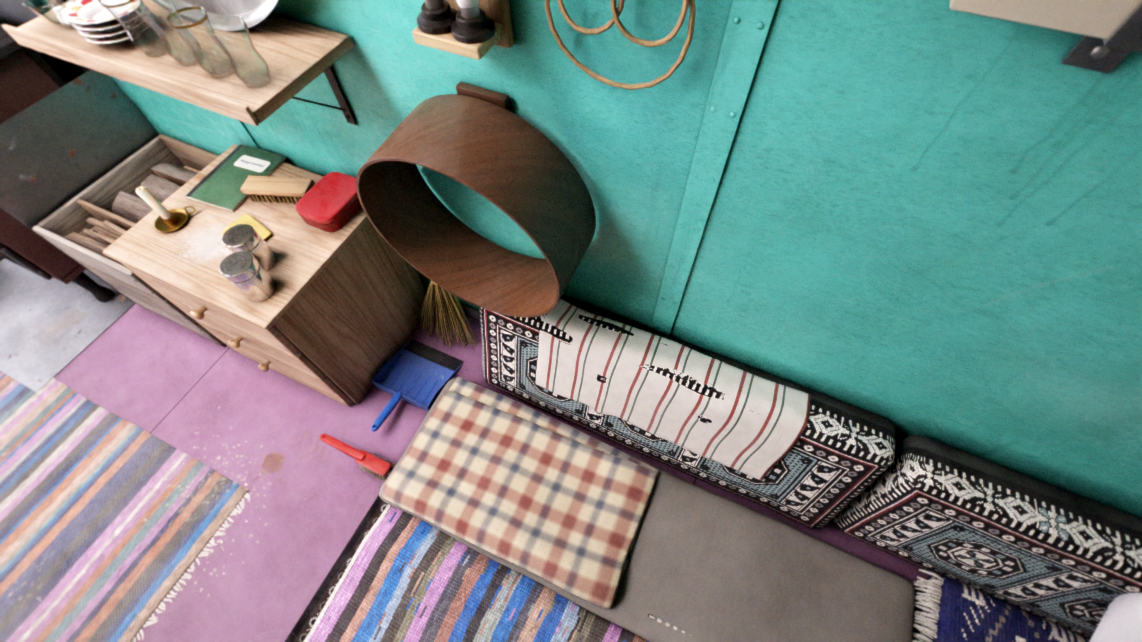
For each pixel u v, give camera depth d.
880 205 0.699
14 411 1.479
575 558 1.144
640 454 1.394
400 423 1.449
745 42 0.600
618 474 1.260
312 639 1.162
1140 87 0.482
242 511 1.324
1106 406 0.809
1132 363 0.726
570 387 1.272
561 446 1.305
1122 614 0.929
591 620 1.177
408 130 0.824
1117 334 0.700
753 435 1.100
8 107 1.286
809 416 1.048
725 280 0.967
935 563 1.156
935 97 0.565
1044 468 1.004
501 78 0.809
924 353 0.891
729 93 0.660
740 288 0.966
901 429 1.108
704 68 0.652
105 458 1.401
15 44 1.244
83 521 1.312
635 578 1.161
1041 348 0.774
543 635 1.162
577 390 1.268
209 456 1.403
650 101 0.725
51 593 1.225
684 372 1.107
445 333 1.532
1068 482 1.007
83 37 0.876
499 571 1.234
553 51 0.729
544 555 1.143
